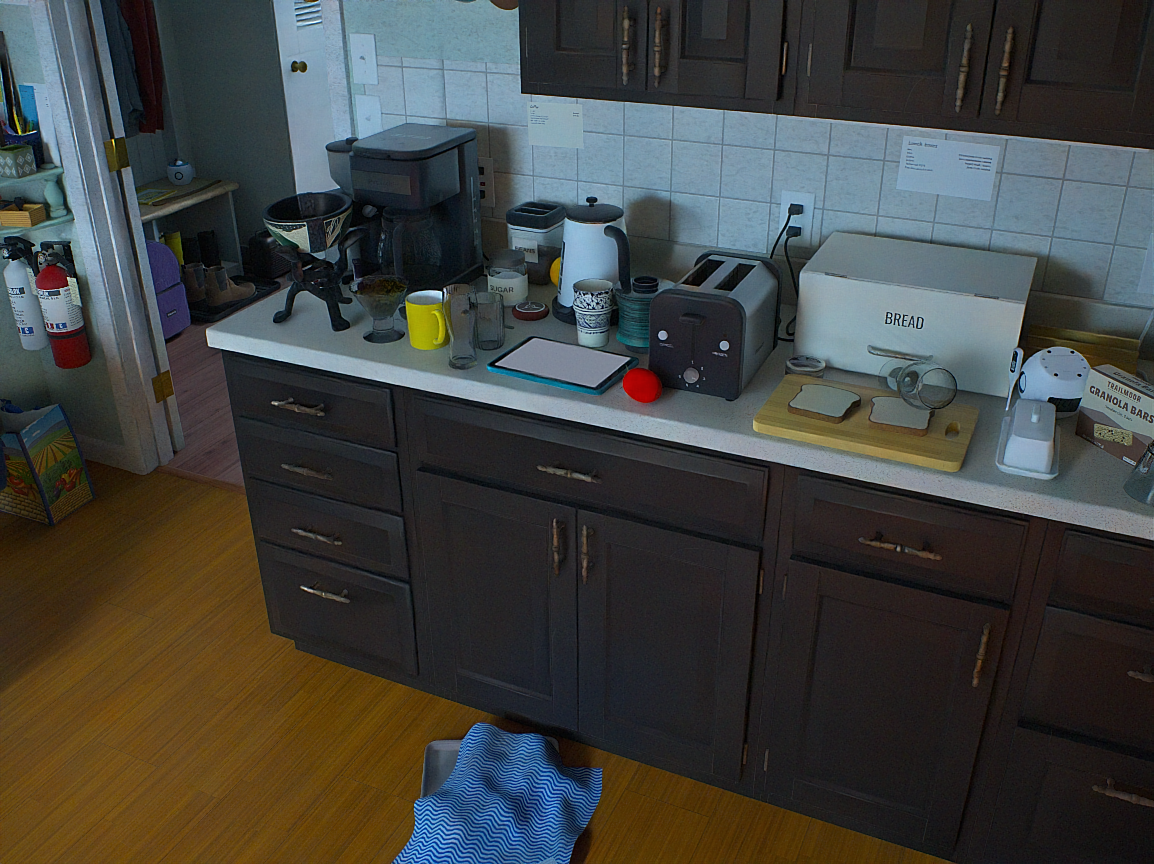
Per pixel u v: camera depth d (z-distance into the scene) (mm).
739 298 1868
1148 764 1756
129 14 4655
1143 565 1617
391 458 2197
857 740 1995
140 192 4879
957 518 1720
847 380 1988
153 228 4680
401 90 2521
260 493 2409
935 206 2122
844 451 1750
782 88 1850
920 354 1935
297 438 2286
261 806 2293
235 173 5241
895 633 1859
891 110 1771
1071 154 1974
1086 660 1724
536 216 2350
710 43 1854
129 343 3375
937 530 1739
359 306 2342
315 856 2175
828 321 1982
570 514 2051
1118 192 1968
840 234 2155
